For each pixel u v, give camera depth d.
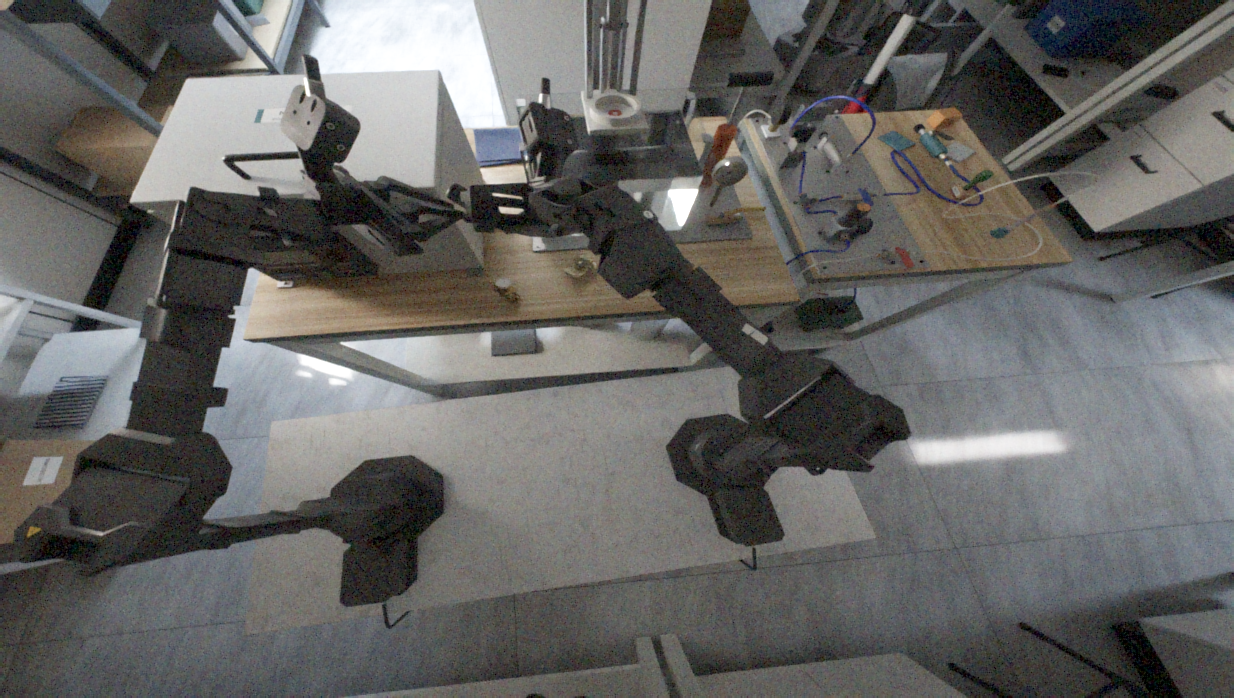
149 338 0.272
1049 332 1.529
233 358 1.440
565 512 0.660
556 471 0.688
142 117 1.176
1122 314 1.568
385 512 0.581
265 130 0.523
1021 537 1.225
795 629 1.118
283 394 1.386
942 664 1.088
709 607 1.137
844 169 0.771
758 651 1.095
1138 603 1.155
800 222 0.732
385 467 0.679
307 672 1.063
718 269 0.716
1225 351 1.505
